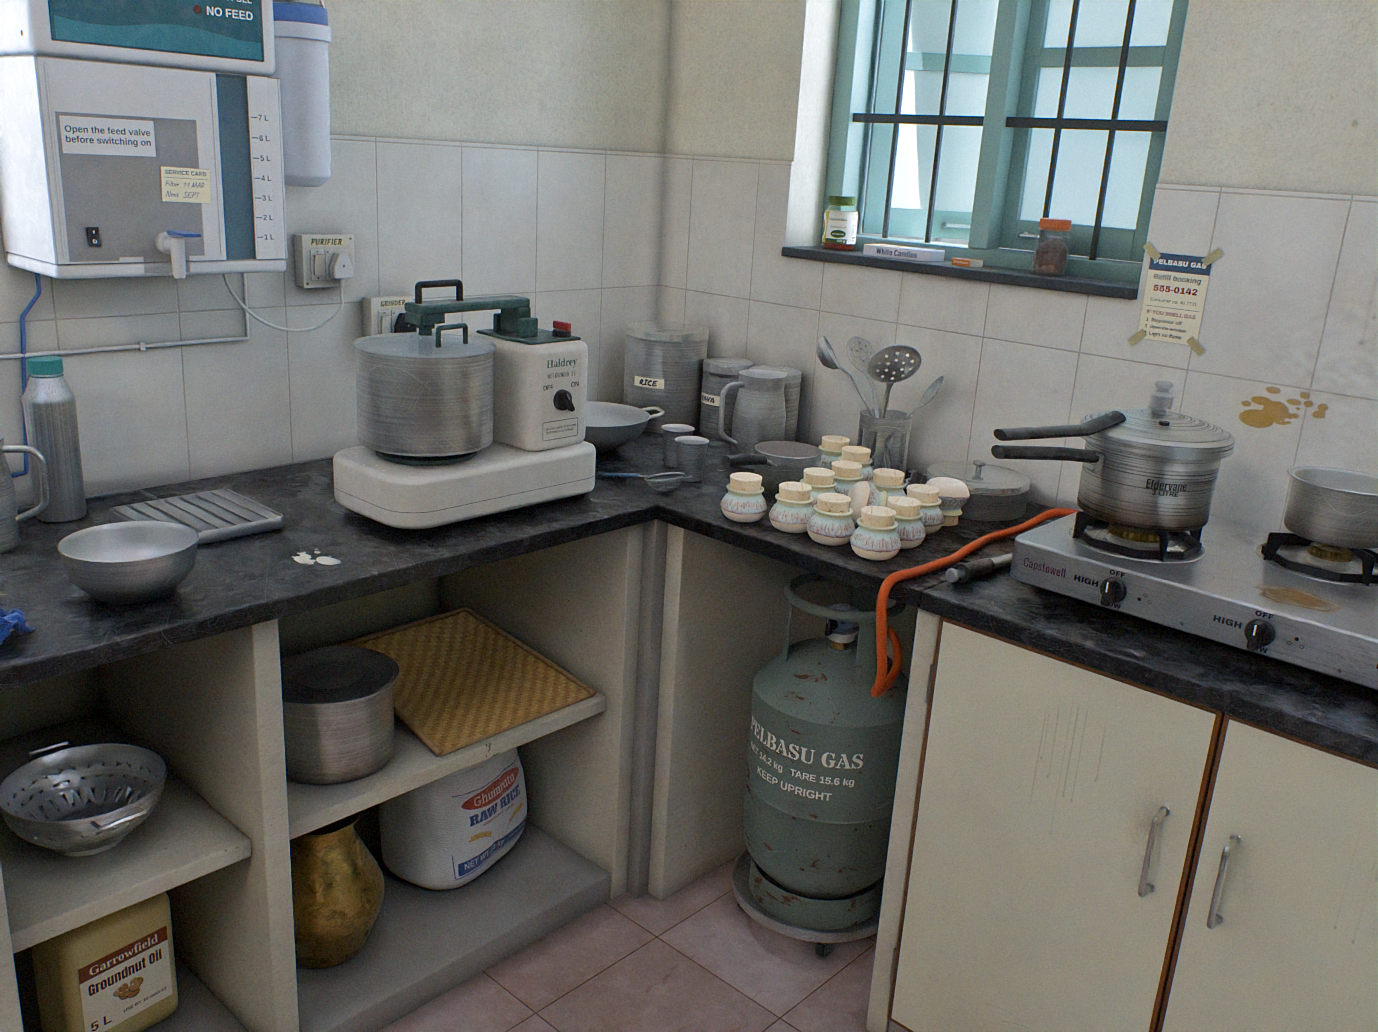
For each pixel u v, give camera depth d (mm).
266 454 2202
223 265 1842
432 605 2595
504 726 2117
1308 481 1766
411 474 1862
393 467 1895
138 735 1986
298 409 2228
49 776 1761
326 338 2235
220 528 1796
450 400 1862
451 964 2074
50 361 1784
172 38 1703
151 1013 1863
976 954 1838
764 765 2177
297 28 1935
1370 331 1837
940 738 1810
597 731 2301
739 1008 2086
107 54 1647
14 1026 1500
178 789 1861
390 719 1958
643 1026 2030
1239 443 2002
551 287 2615
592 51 2548
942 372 2370
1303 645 1509
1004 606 1727
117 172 1694
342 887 1989
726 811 2468
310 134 1997
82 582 1508
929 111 2588
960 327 2324
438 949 2102
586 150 2593
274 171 1866
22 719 1996
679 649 2214
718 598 2266
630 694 2250
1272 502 1983
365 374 1865
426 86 2271
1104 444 1684
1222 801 1524
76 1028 1766
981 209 2385
